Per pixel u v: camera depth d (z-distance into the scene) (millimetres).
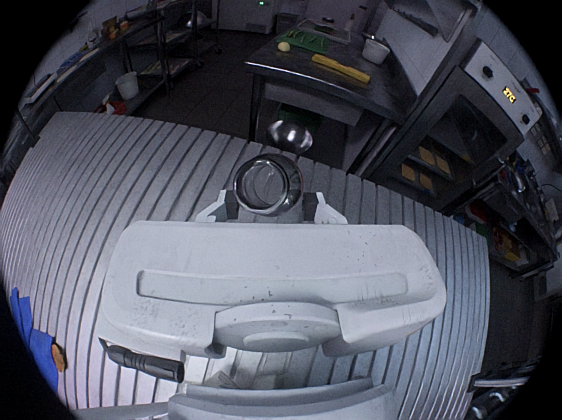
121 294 77
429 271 99
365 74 645
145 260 94
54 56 383
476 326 375
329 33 923
